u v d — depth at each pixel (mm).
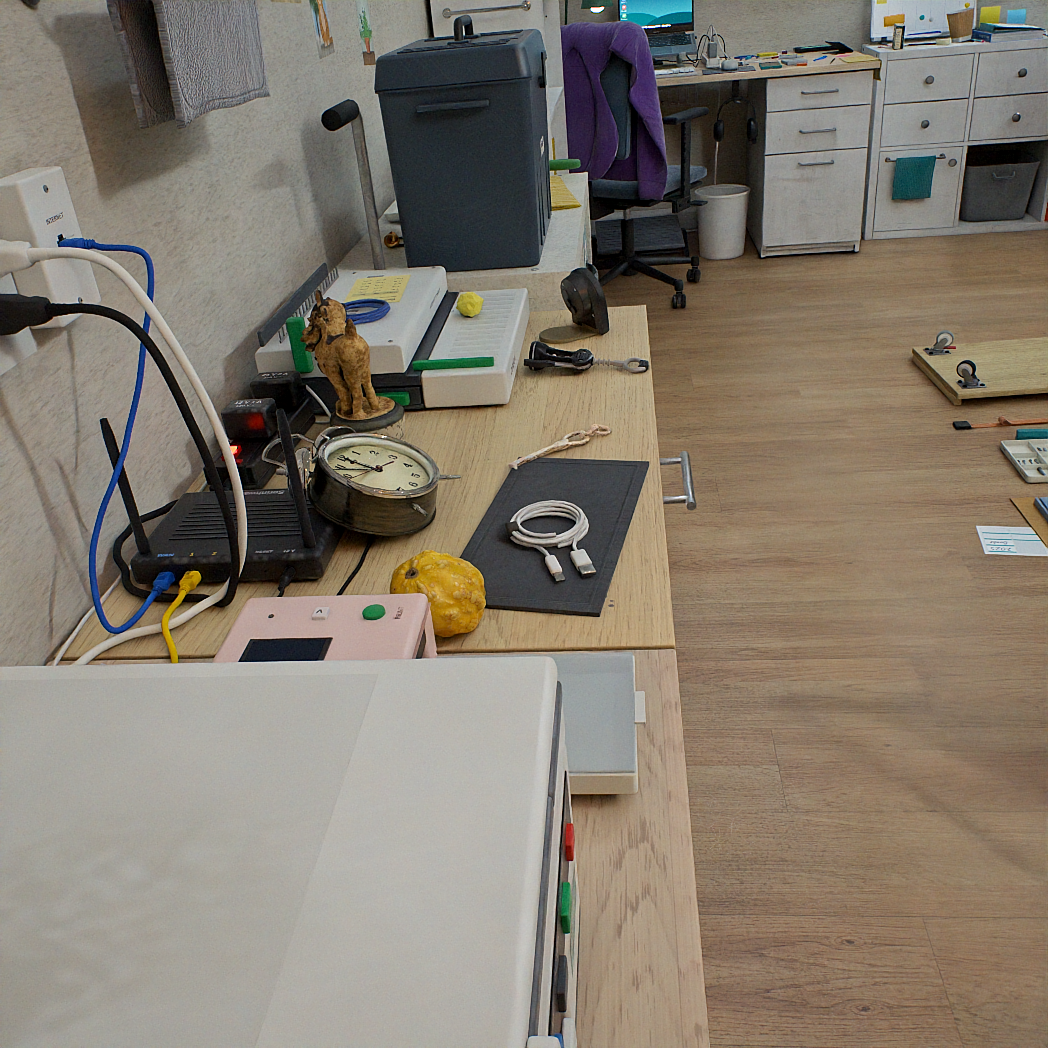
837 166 3957
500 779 377
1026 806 1490
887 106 4051
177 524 902
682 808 590
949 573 2043
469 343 1221
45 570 813
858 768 1588
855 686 1762
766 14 4298
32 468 801
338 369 1032
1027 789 1519
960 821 1477
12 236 765
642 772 619
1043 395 2760
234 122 1243
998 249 4020
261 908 333
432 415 1152
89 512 882
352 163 1779
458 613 726
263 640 668
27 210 756
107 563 909
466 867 341
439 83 1364
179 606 836
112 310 696
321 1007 299
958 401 2746
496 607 790
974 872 1395
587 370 1234
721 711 1735
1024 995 1229
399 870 343
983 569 2045
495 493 966
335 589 838
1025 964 1266
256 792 382
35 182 767
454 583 728
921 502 2305
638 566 828
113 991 310
